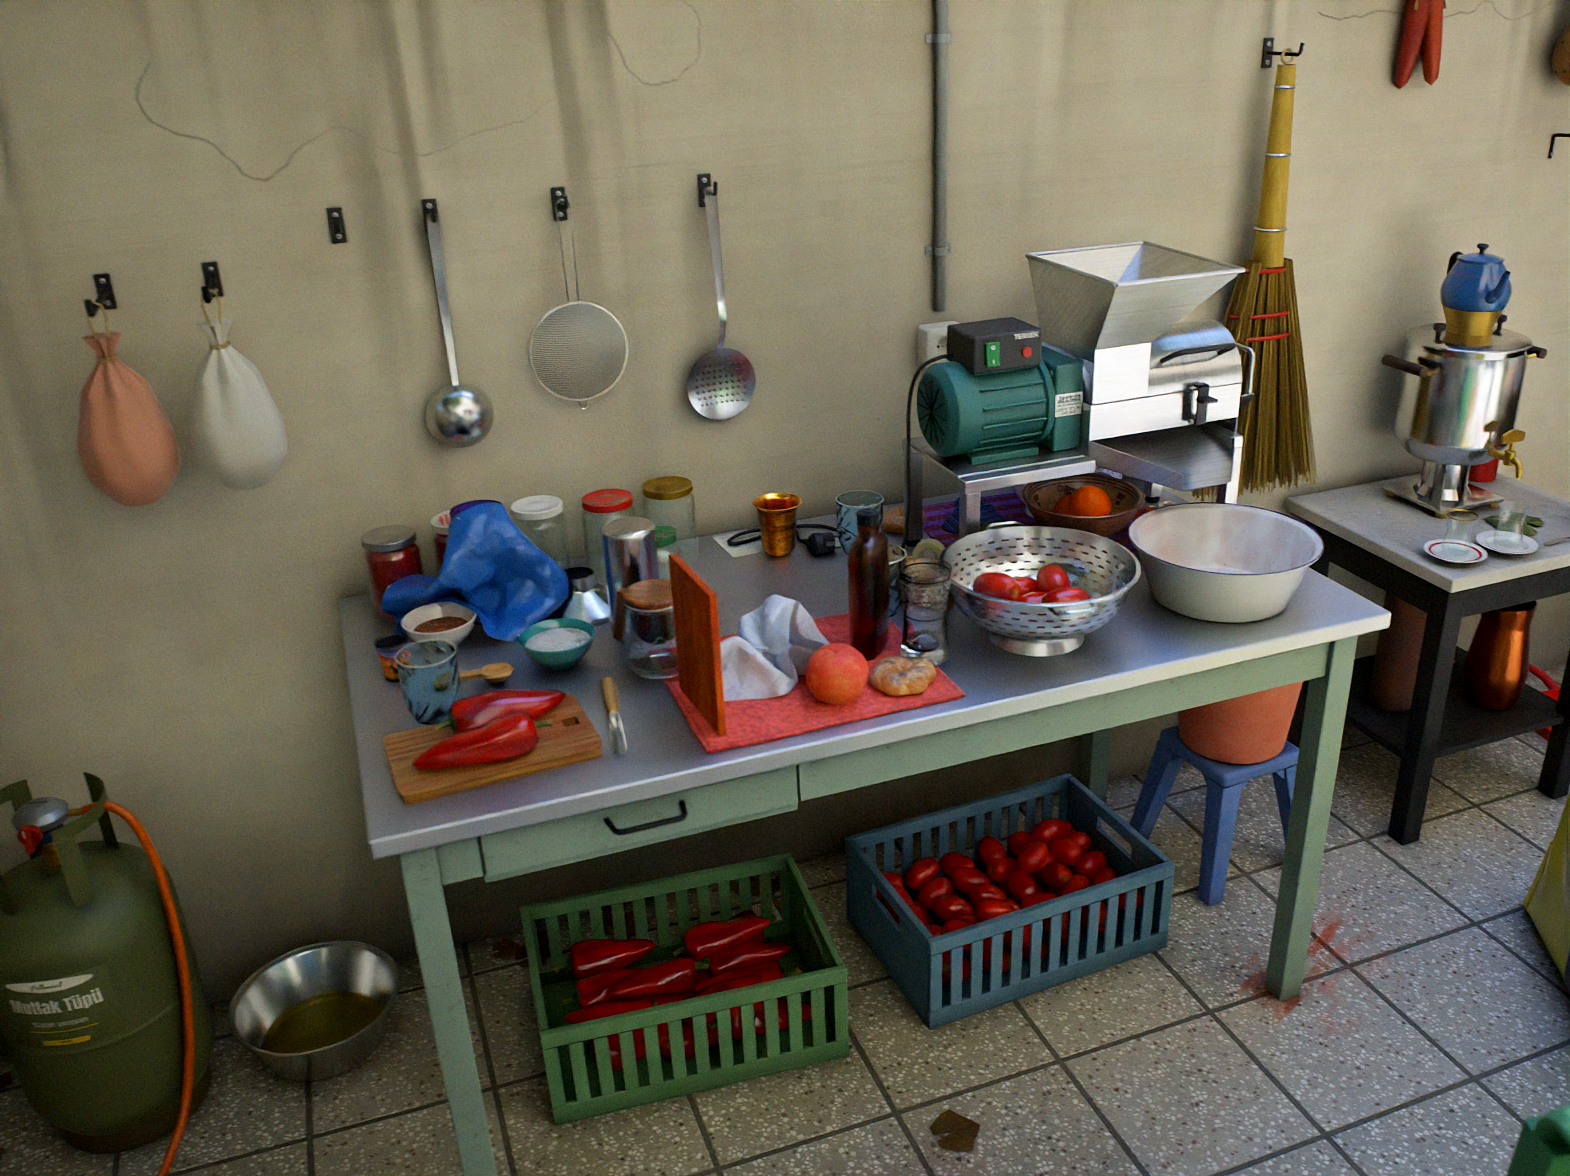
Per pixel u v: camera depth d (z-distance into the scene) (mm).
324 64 1895
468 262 2071
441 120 1978
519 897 2551
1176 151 2420
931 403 2087
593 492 2206
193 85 1848
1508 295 2534
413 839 1568
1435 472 2786
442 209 2027
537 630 1961
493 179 2036
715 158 2140
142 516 2048
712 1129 2102
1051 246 2408
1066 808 2688
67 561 2034
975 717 1788
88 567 2048
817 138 2185
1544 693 3127
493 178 2035
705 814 1744
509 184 2047
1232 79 2403
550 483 2256
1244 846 2724
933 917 2548
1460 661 2989
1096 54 2295
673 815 1727
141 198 1880
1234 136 2451
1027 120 2299
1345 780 2927
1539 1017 2240
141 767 2198
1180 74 2364
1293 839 2193
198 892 2318
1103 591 1979
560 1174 2032
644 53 2041
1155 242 2479
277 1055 2146
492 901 2533
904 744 1815
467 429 2114
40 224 1848
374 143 1959
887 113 2209
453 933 2531
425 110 1965
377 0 1887
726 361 2251
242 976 2411
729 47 2081
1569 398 3011
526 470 2232
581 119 2046
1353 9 2433
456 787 1635
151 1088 2055
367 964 2390
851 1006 2346
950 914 2414
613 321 2186
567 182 2076
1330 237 2610
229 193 1917
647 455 2296
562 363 2184
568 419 2224
